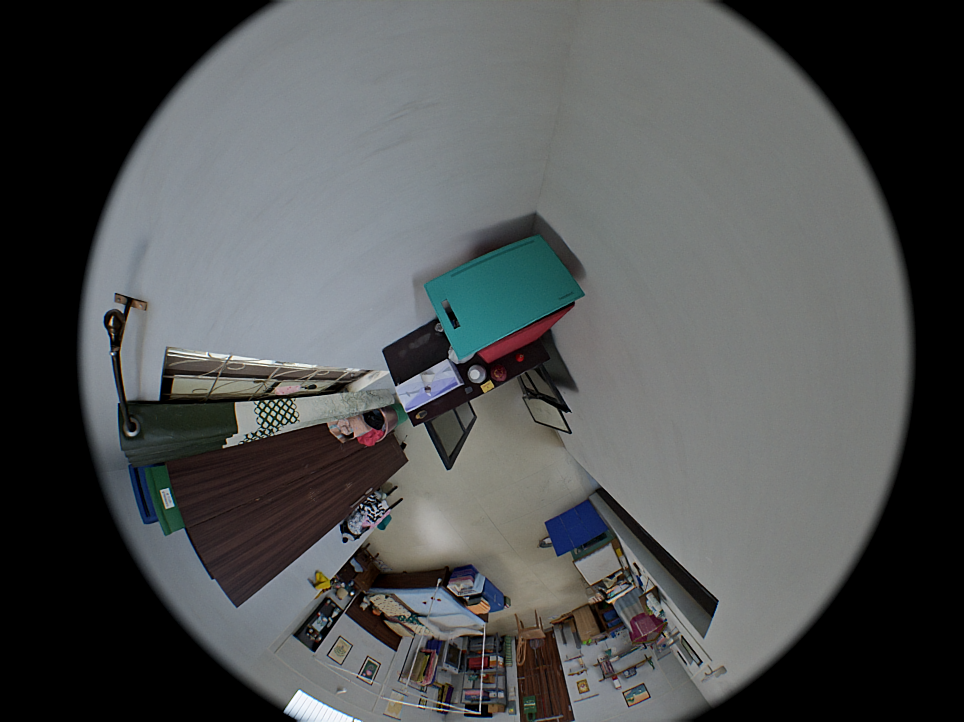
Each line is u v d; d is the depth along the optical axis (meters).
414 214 0.314
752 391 0.126
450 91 0.110
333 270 0.314
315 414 0.763
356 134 0.116
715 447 0.205
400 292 0.544
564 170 0.277
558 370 1.046
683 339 0.241
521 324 0.396
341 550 0.956
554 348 0.944
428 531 1.933
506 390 2.237
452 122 0.162
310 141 0.085
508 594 1.692
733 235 0.095
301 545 0.417
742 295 0.115
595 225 0.310
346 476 1.092
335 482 0.958
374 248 0.337
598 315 0.473
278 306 0.271
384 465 1.606
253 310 0.220
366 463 1.394
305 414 0.694
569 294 0.406
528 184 0.355
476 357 0.827
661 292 0.250
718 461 0.196
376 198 0.234
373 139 0.136
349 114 0.085
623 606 0.738
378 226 0.292
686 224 0.147
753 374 0.122
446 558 1.847
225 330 0.179
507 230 0.508
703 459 0.238
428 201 0.300
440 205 0.324
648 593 0.497
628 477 0.656
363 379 1.247
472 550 1.883
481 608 1.228
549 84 0.118
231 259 0.115
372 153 0.156
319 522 0.628
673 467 0.345
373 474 1.387
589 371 0.680
